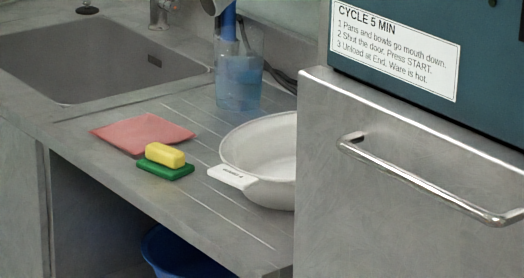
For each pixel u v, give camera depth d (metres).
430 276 1.606
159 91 2.629
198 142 2.396
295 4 2.669
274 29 2.718
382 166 1.556
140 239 2.694
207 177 2.250
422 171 1.569
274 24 2.741
